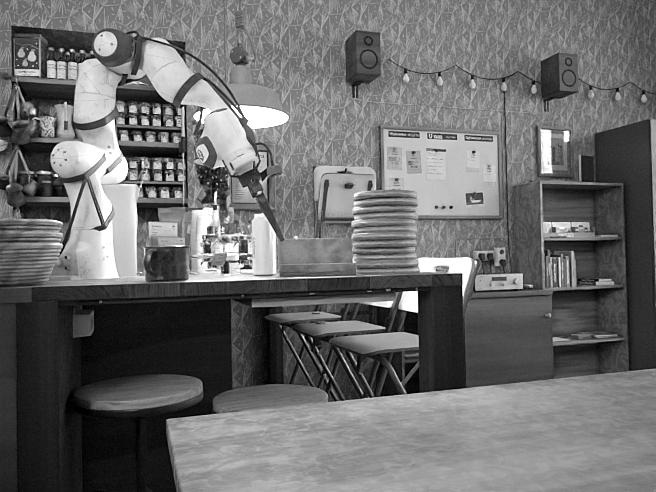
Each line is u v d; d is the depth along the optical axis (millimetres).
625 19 4467
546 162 4191
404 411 1079
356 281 1467
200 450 882
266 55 3570
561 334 4178
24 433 1224
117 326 1810
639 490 703
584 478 744
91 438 1778
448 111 3960
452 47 3983
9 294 1222
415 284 1519
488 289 3589
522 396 1173
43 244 1275
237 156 1524
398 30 3857
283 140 3591
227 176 3273
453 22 3990
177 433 971
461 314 1560
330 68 3699
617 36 4438
